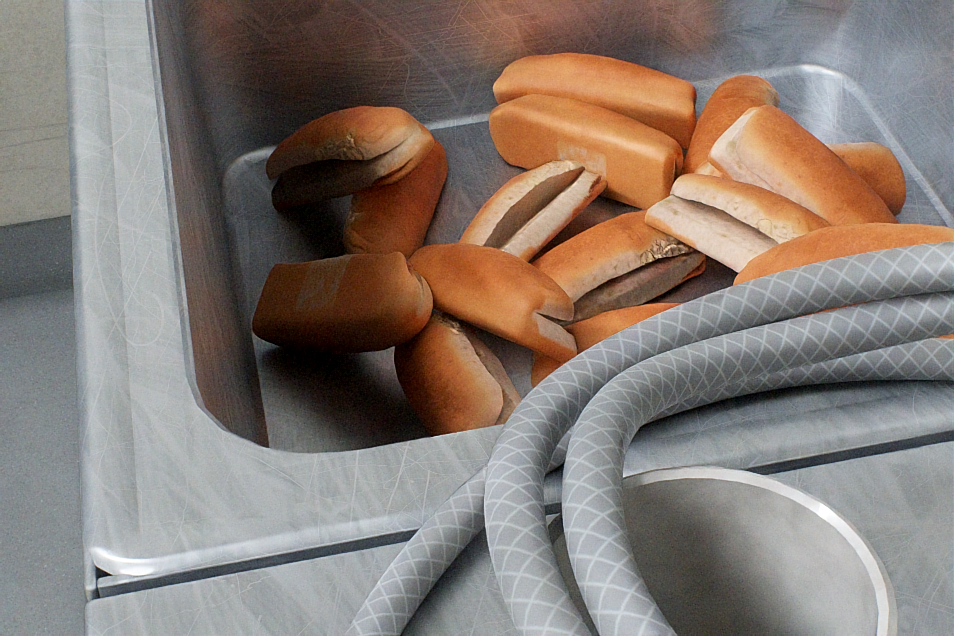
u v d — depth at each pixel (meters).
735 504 0.404
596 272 1.006
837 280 0.468
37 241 2.010
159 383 0.576
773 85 1.222
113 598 0.503
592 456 0.386
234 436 0.555
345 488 0.534
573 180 1.089
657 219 1.015
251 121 1.170
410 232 1.059
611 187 1.110
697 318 0.461
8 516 1.765
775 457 0.536
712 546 0.414
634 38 1.196
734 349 0.454
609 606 0.351
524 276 0.917
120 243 0.639
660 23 1.193
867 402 0.552
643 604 0.350
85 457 0.549
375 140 1.035
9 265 2.023
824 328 0.466
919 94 1.115
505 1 1.159
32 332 1.995
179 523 0.526
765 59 1.228
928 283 0.465
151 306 0.609
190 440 0.554
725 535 0.411
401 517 0.522
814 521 0.392
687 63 1.217
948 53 1.065
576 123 1.108
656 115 1.135
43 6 1.831
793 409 0.552
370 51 1.161
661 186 1.084
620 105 1.138
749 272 0.917
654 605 0.352
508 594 0.361
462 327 0.982
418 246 1.073
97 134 0.694
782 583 0.412
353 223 1.059
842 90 1.212
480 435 0.549
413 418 0.971
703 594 0.425
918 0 1.098
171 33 0.919
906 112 1.139
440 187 1.124
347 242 1.057
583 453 0.387
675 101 1.126
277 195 1.121
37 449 1.841
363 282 0.944
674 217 1.008
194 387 0.577
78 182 0.669
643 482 0.400
